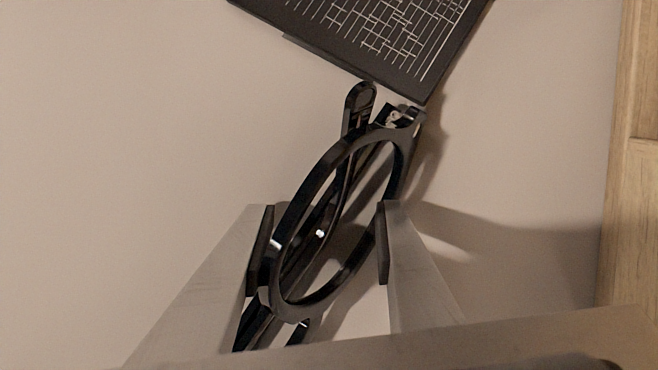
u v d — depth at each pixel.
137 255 0.144
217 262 0.121
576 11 0.198
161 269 0.146
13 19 0.137
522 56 0.189
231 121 0.154
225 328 0.102
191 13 0.152
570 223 0.193
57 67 0.140
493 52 0.185
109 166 0.143
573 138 0.195
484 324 0.080
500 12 0.187
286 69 0.161
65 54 0.141
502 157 0.184
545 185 0.190
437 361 0.071
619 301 0.176
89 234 0.141
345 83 0.167
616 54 0.203
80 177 0.141
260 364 0.066
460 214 0.178
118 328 0.142
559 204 0.191
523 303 0.184
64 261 0.139
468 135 0.180
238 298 0.113
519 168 0.186
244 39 0.157
